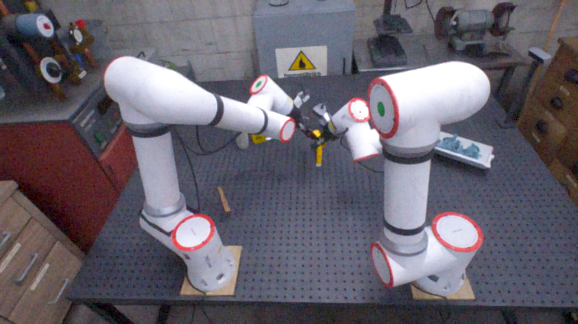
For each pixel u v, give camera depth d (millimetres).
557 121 1749
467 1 2044
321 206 1156
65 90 1393
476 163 1182
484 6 2061
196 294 949
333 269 978
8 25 1078
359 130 964
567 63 1668
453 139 1268
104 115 1427
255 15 1729
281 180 1266
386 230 751
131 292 980
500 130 1368
